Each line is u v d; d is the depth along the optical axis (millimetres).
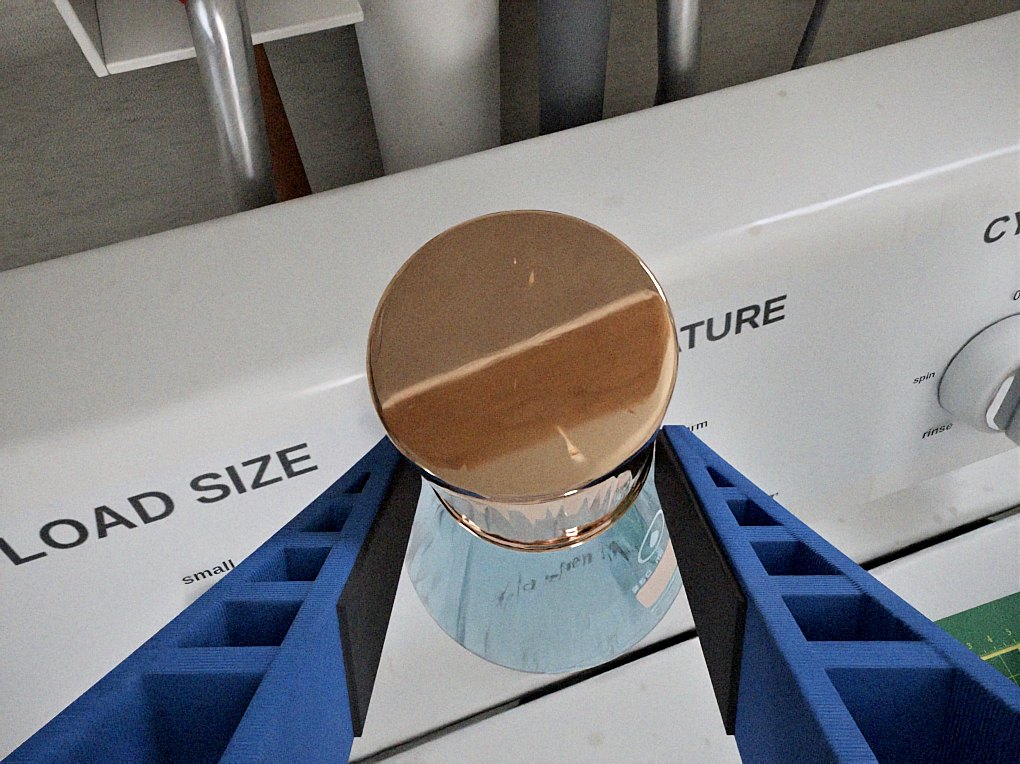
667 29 275
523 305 91
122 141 359
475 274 93
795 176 259
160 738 71
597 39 261
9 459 209
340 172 421
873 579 79
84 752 62
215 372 220
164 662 69
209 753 71
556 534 114
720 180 258
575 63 267
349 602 81
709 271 247
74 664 259
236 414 221
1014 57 288
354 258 241
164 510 232
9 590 232
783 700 67
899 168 261
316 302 232
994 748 62
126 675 67
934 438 351
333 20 253
